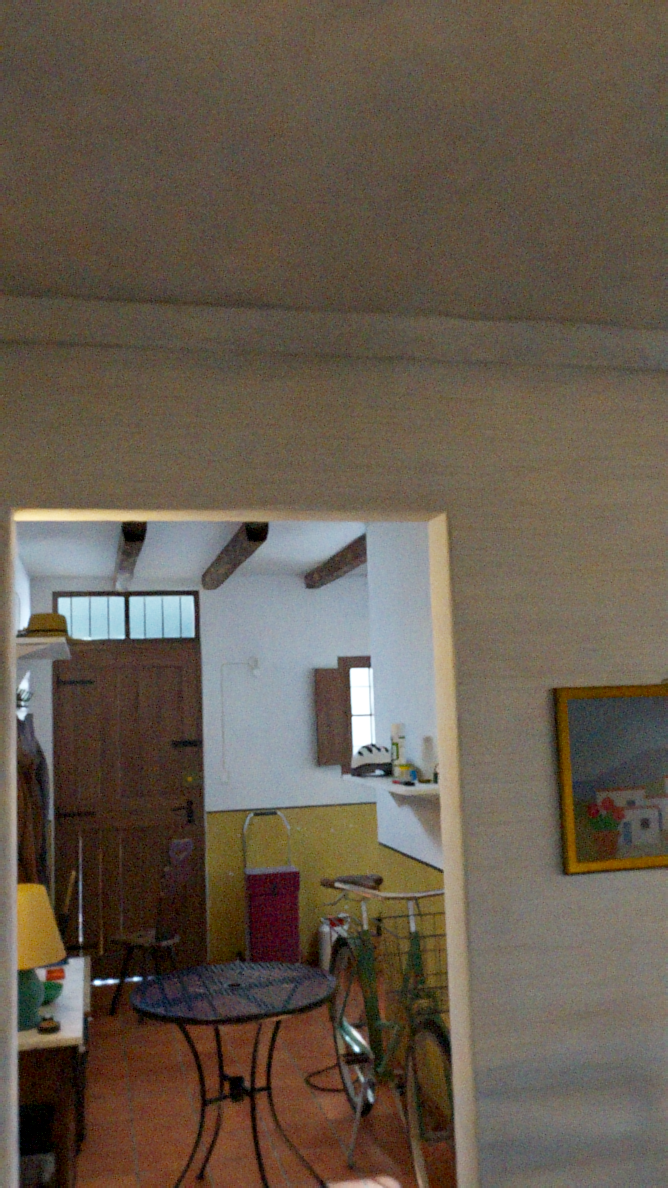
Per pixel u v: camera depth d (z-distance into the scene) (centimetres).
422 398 246.2
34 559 594.2
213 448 233.4
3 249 200.1
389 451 242.9
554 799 242.7
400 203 187.5
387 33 139.8
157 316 230.6
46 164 169.7
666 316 248.2
